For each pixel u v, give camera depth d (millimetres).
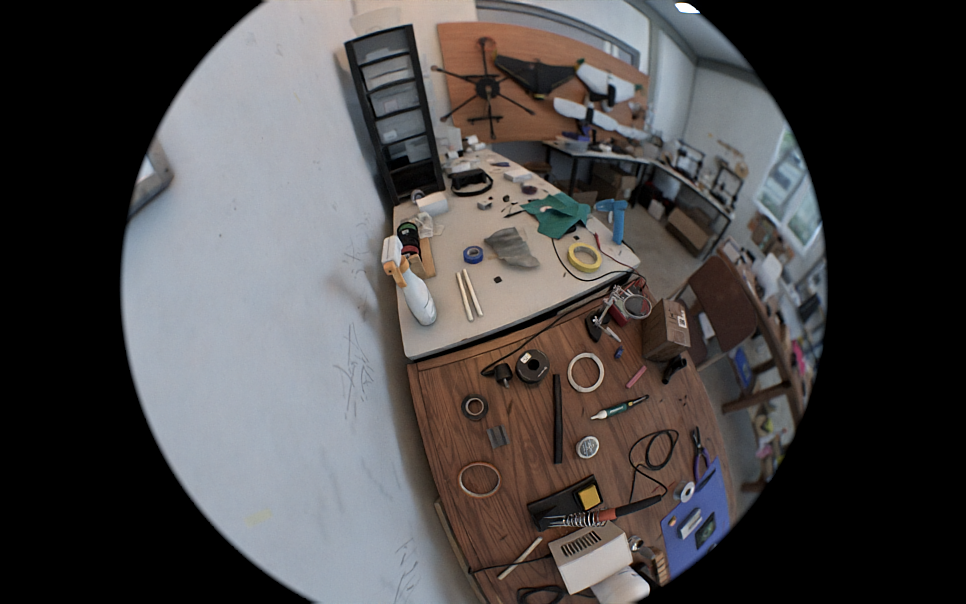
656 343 303
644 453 206
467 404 353
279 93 105
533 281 500
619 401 305
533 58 802
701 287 487
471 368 412
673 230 1591
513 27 560
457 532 170
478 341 469
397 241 321
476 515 199
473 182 900
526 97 1155
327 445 151
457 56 769
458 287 515
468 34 607
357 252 484
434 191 903
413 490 256
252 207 125
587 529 122
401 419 403
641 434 239
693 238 1252
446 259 584
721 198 848
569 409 324
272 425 90
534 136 1496
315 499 74
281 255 188
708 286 448
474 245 609
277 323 159
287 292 192
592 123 1331
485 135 1415
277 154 158
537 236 607
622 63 703
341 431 194
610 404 307
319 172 305
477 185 889
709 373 645
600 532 97
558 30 572
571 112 1229
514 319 442
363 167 632
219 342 65
